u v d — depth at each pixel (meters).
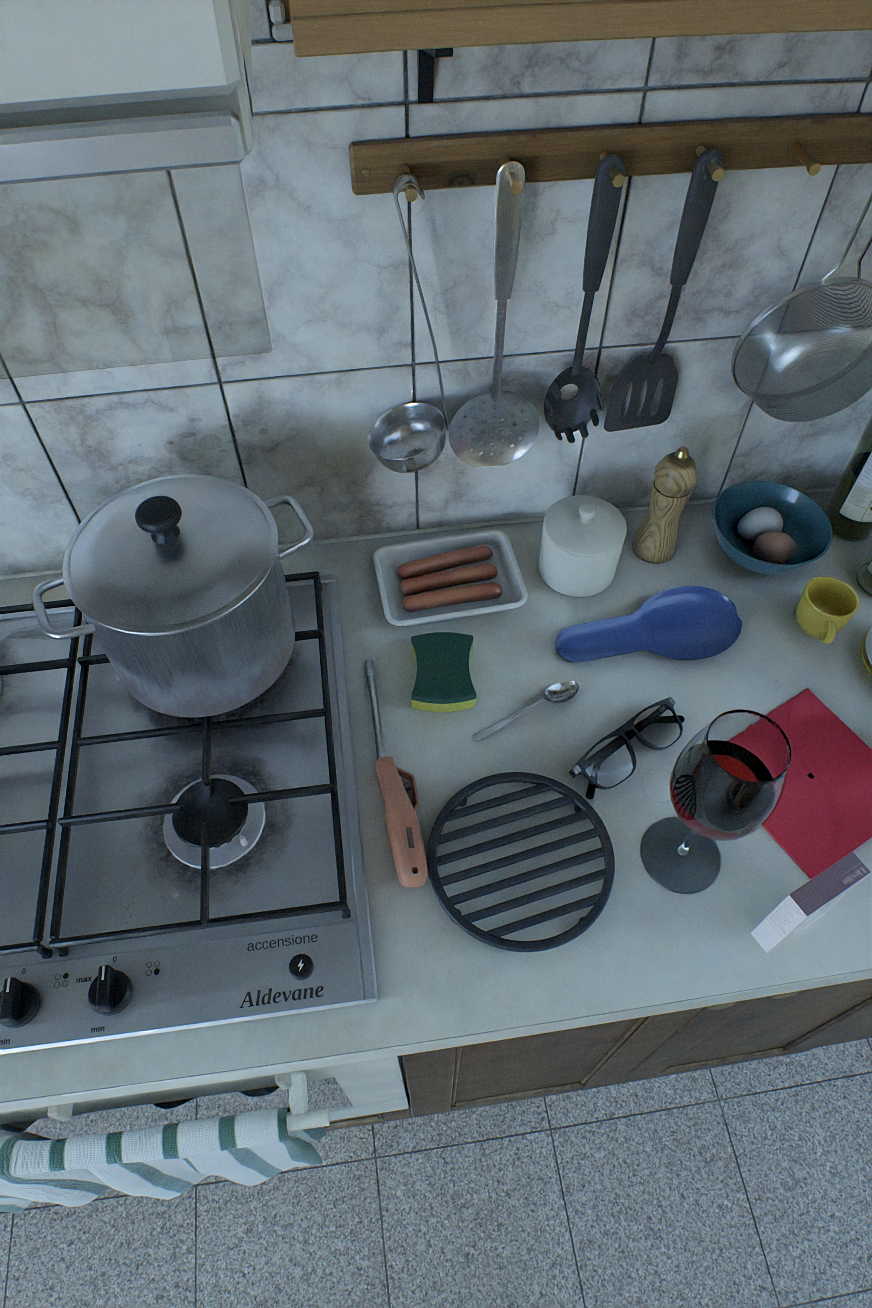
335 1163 1.433
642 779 0.867
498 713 0.914
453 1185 1.413
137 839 0.827
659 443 1.007
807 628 0.957
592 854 0.802
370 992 0.738
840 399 0.925
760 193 0.768
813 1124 1.461
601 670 0.947
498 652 0.962
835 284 0.816
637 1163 1.430
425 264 0.781
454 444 0.913
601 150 0.703
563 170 0.712
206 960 0.755
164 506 0.748
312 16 0.509
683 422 0.985
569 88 0.673
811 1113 1.472
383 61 0.639
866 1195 1.397
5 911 0.785
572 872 0.809
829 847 0.818
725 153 0.718
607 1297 1.320
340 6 0.507
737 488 1.044
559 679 0.940
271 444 0.927
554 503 0.989
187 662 0.774
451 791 0.860
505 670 0.947
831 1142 1.444
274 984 0.742
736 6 0.535
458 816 0.826
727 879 0.804
